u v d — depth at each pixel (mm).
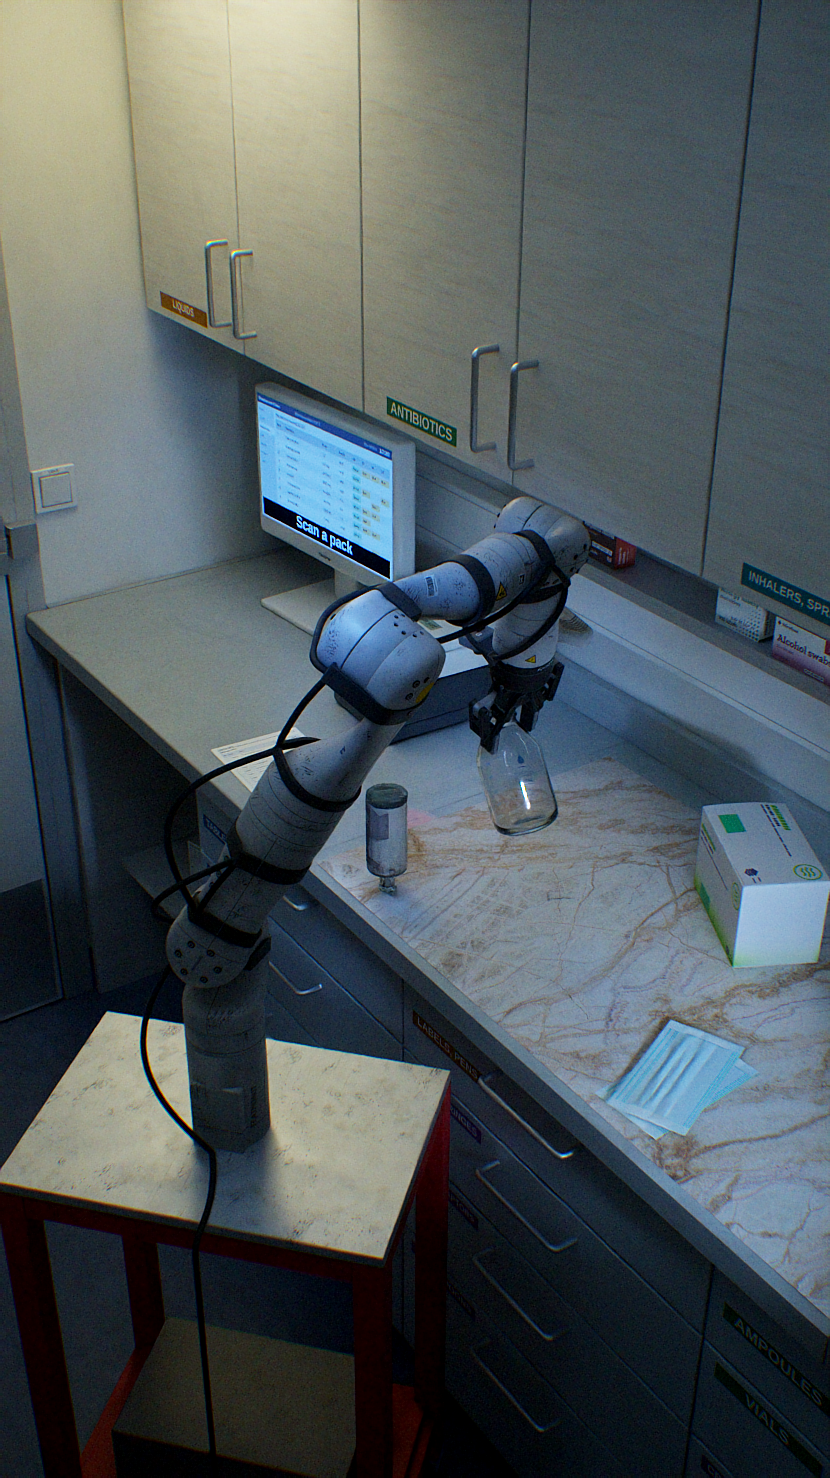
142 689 2682
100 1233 2819
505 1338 2198
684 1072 1853
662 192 1694
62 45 2565
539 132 1828
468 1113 2097
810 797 2266
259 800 1607
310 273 2328
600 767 2474
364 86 2085
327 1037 2410
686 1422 1861
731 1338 1733
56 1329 1970
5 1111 3084
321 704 2644
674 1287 1799
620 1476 2034
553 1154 1863
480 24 1860
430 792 2405
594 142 1758
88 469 2907
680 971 2031
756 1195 1697
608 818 2345
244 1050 1802
